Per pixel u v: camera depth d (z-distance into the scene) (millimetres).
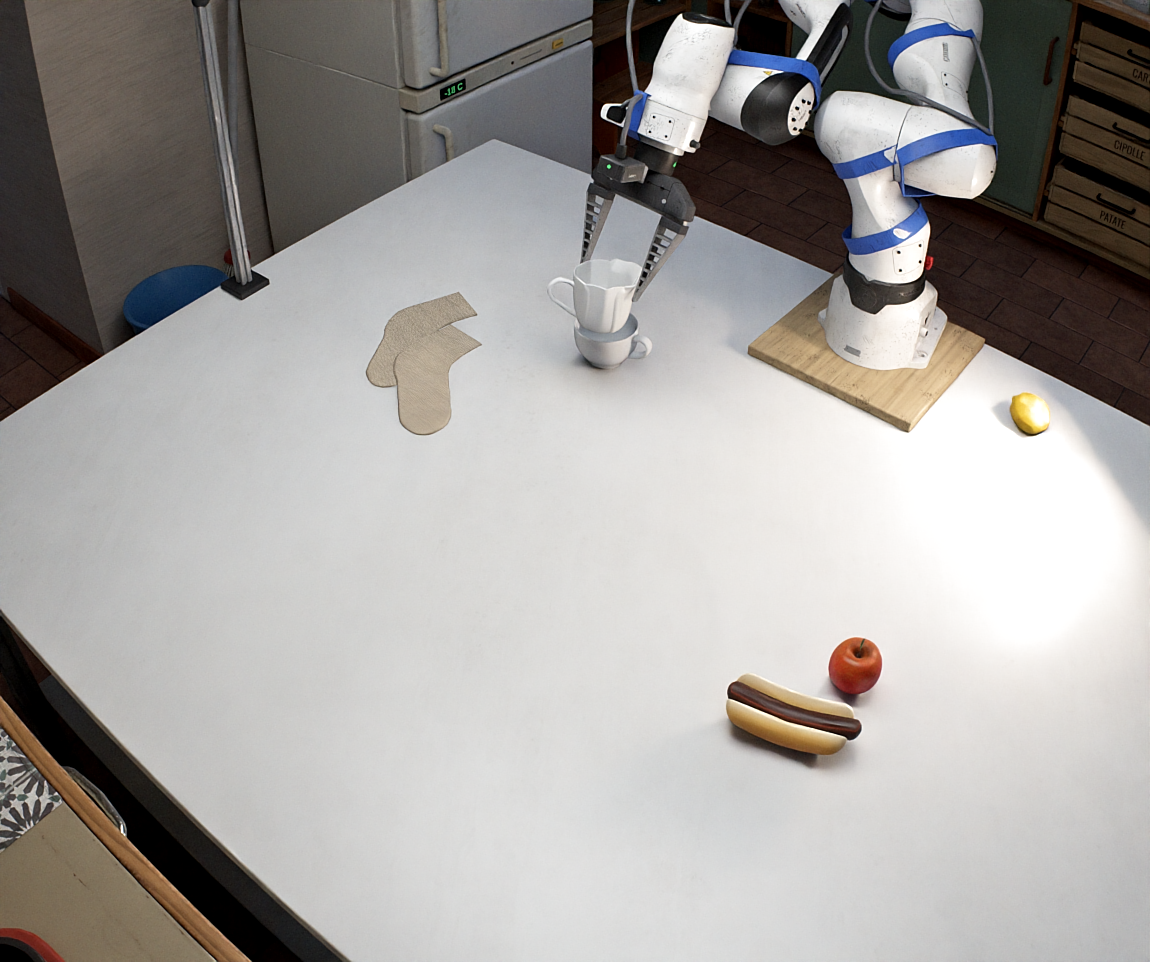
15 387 2883
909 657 1280
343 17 2379
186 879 1858
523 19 2500
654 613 1337
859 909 1048
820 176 3653
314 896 1068
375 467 1522
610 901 1067
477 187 2072
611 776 1175
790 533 1428
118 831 944
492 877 1088
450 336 1726
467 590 1365
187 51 2602
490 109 2563
